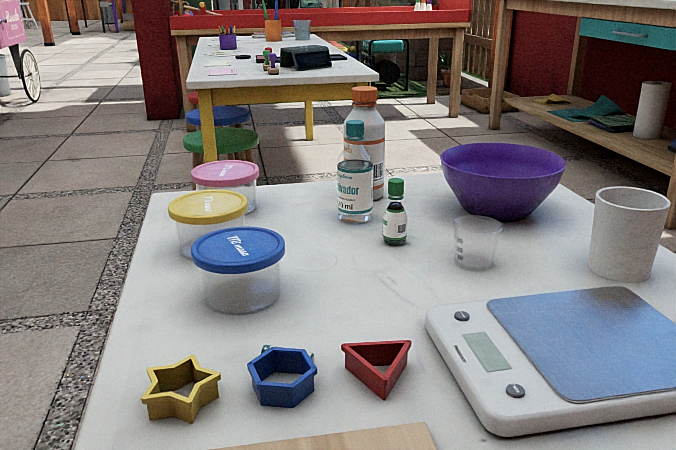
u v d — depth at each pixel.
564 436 0.399
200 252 0.547
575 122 2.839
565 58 3.655
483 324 0.493
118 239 2.072
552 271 0.619
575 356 0.446
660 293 0.575
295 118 3.787
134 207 2.362
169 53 3.646
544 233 0.709
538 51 3.963
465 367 0.439
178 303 0.567
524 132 3.402
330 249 0.675
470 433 0.403
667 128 2.711
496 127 3.452
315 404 0.432
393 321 0.534
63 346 1.474
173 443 0.397
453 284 0.596
